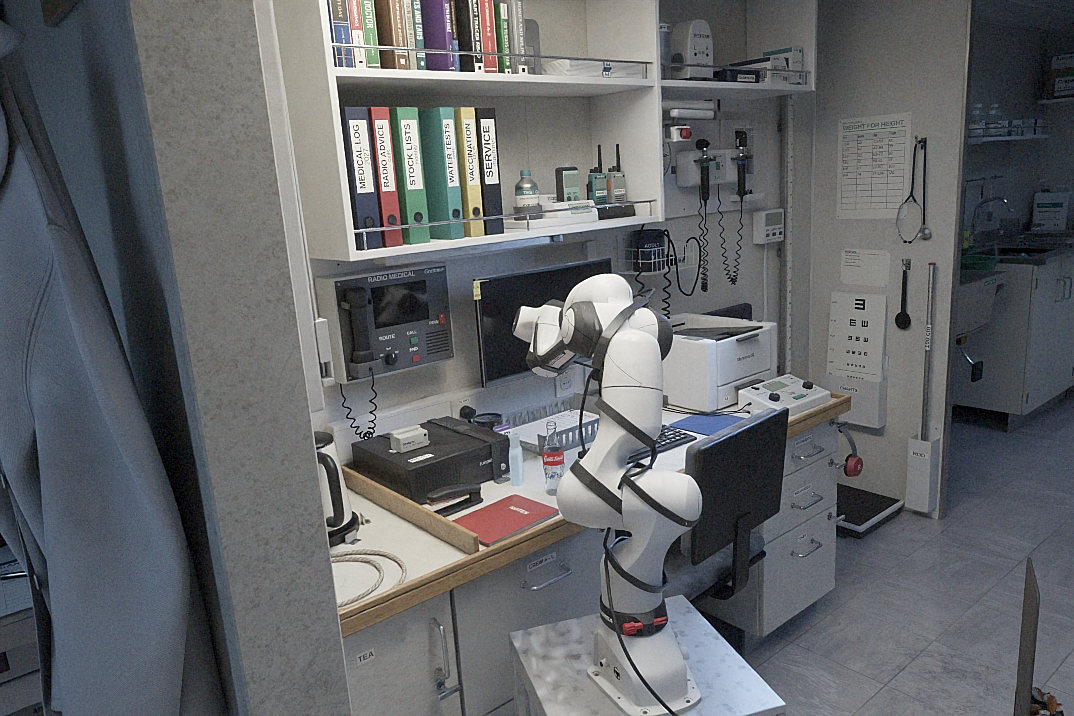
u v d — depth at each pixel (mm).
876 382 3241
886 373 3268
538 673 1462
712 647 1506
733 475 1874
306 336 966
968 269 3856
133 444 816
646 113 2331
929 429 3182
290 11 1720
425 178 1966
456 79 1854
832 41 3176
